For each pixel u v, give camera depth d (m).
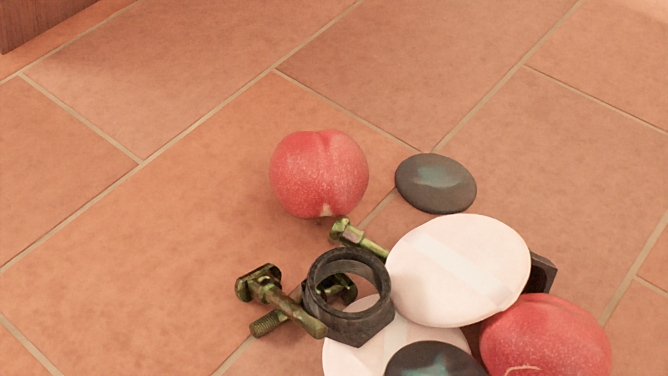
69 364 0.418
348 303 0.446
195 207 0.497
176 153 0.532
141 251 0.472
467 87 0.583
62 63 0.601
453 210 0.491
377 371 0.400
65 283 0.455
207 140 0.541
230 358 0.422
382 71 0.596
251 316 0.440
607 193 0.508
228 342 0.428
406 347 0.400
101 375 0.413
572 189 0.510
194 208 0.497
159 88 0.581
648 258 0.471
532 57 0.610
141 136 0.544
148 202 0.500
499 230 0.414
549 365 0.358
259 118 0.558
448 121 0.556
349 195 0.451
